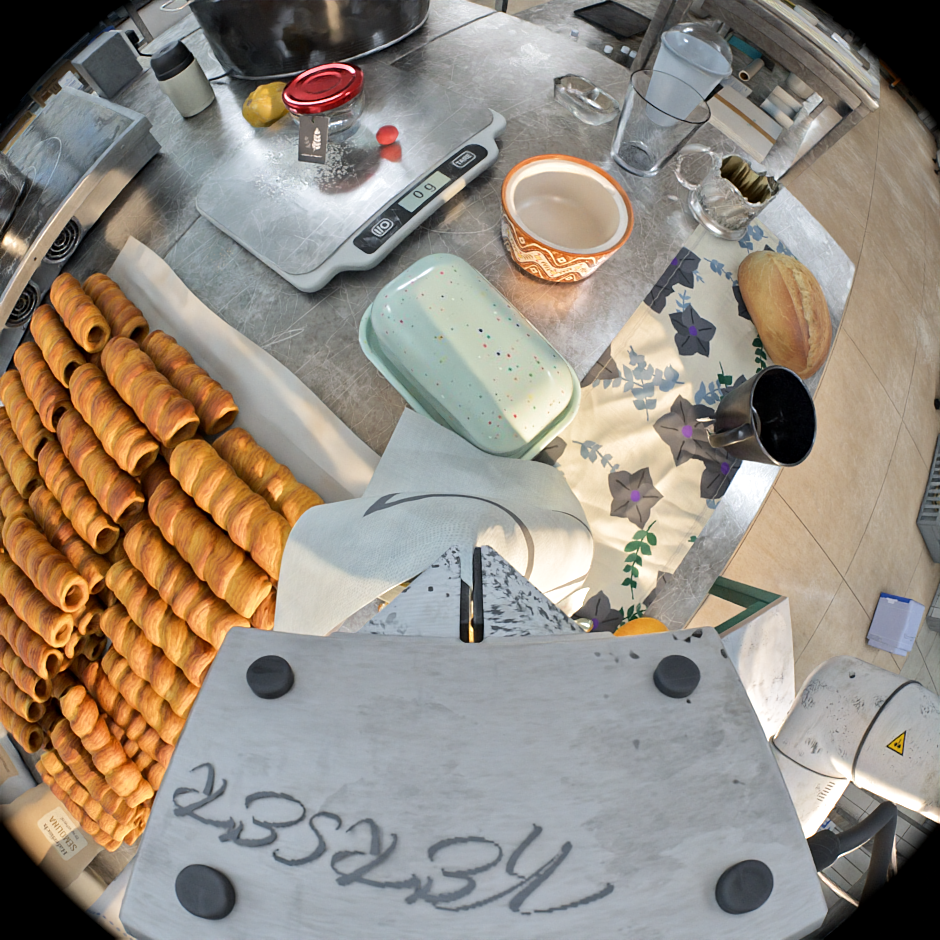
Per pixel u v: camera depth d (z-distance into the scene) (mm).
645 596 373
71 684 288
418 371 311
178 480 295
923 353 1355
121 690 267
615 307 382
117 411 282
